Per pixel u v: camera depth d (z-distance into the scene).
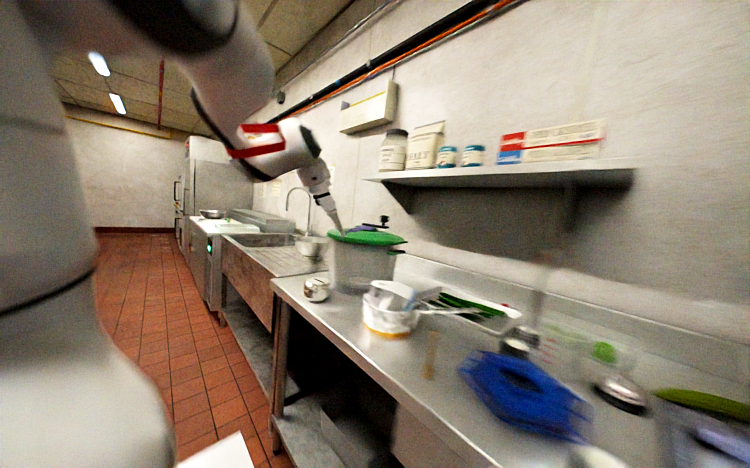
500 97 0.977
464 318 0.720
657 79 0.671
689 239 0.632
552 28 0.848
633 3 0.704
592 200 0.772
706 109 0.611
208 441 1.093
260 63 0.296
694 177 0.625
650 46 0.680
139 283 2.767
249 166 0.495
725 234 0.592
